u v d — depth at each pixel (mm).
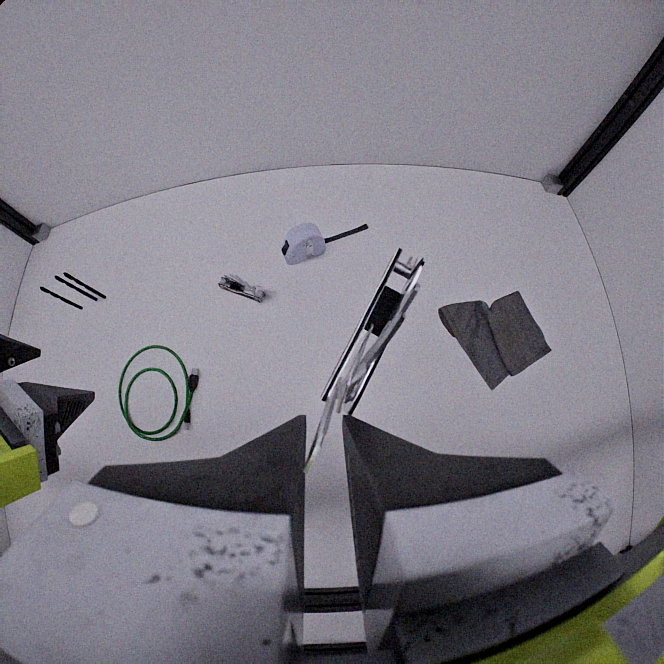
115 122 313
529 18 181
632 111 238
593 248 471
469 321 419
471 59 276
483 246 469
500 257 463
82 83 217
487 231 478
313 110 386
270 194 495
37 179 344
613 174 359
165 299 438
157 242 470
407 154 492
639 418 358
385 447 61
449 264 457
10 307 426
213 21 206
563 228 491
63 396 107
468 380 405
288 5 204
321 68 308
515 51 243
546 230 487
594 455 365
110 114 294
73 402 118
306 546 341
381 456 55
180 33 209
